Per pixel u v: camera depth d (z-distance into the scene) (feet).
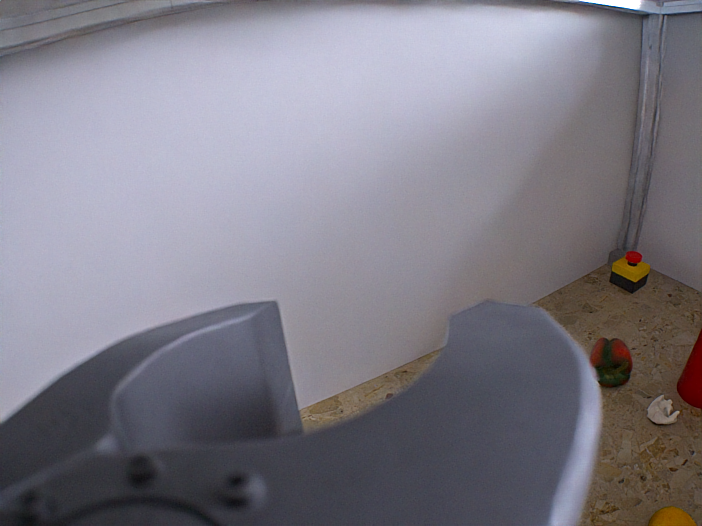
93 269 1.373
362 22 1.459
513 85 1.902
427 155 1.841
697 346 1.636
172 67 1.237
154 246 1.453
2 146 1.064
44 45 1.013
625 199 2.818
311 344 1.977
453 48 1.675
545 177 2.272
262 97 1.419
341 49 1.471
